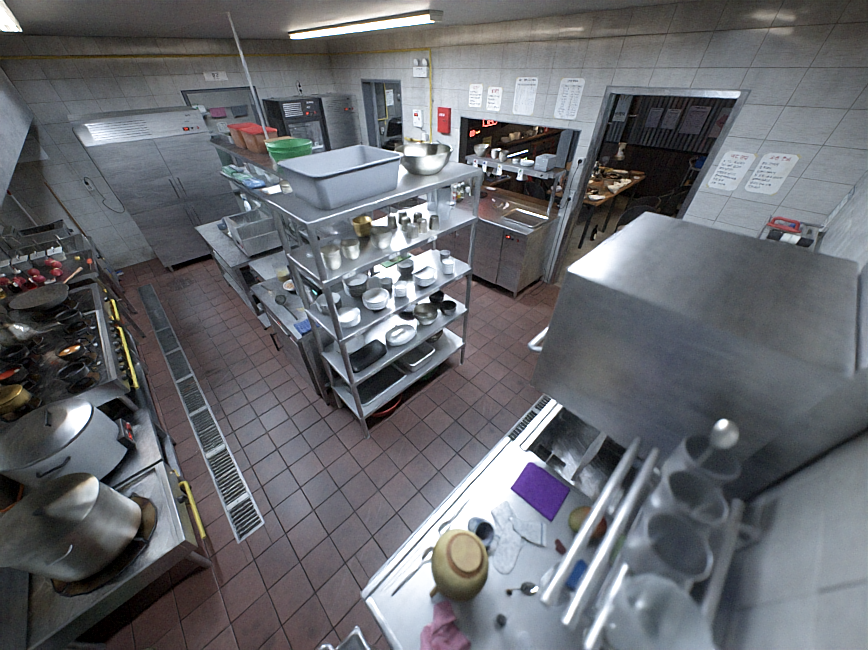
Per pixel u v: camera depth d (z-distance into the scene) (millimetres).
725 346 713
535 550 1211
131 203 3878
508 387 2862
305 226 1337
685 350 779
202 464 2366
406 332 2371
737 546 780
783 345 660
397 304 2033
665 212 5121
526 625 1052
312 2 1907
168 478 1866
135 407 2228
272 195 2899
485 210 3794
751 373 700
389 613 1081
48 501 1396
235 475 2406
